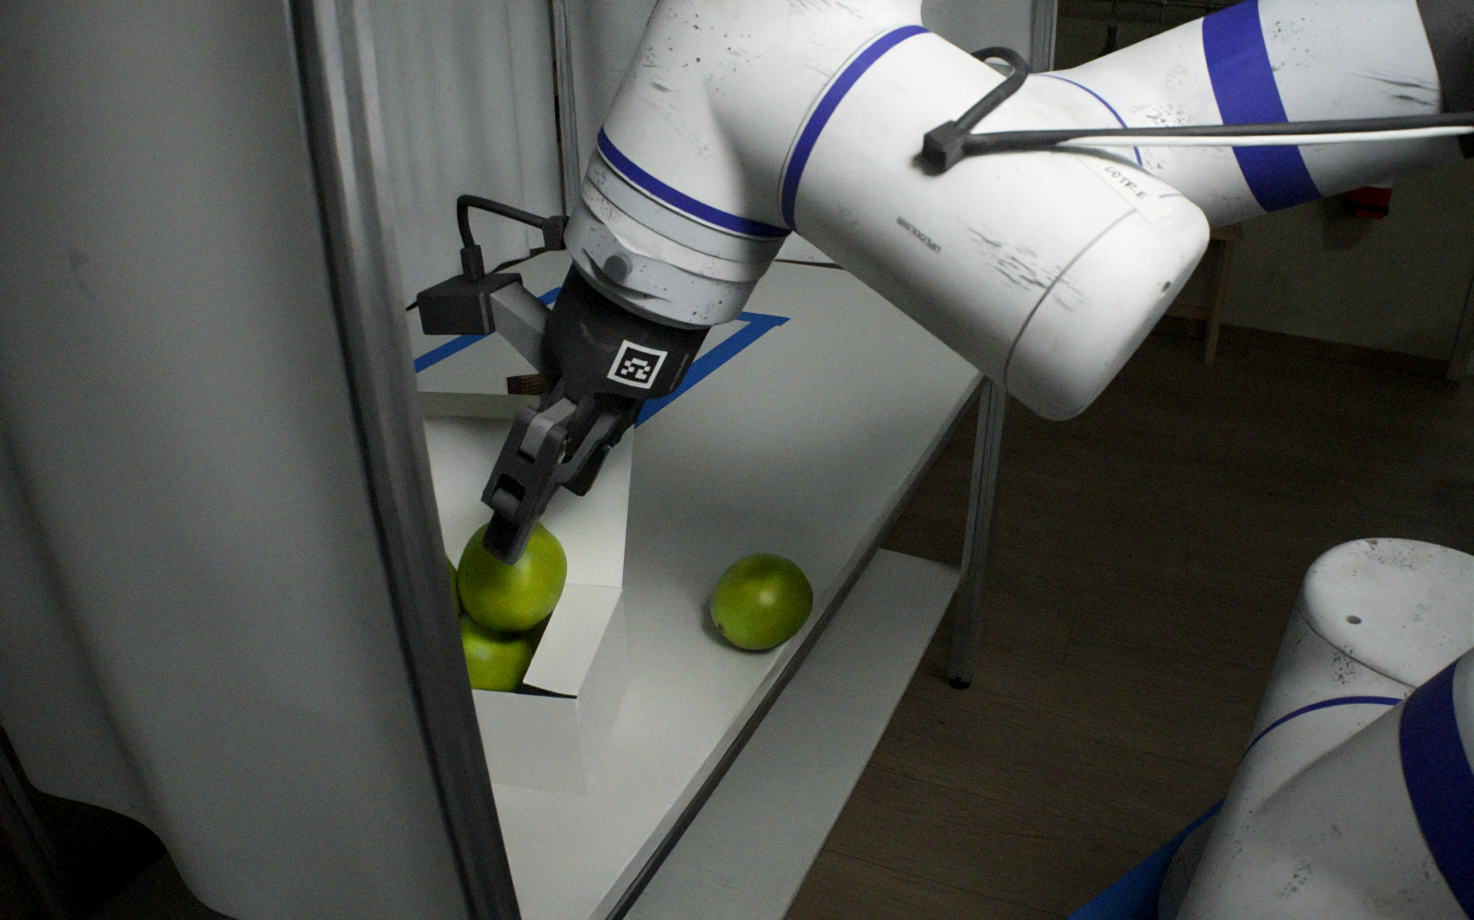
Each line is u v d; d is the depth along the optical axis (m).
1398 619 0.455
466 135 1.438
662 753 0.593
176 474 0.325
